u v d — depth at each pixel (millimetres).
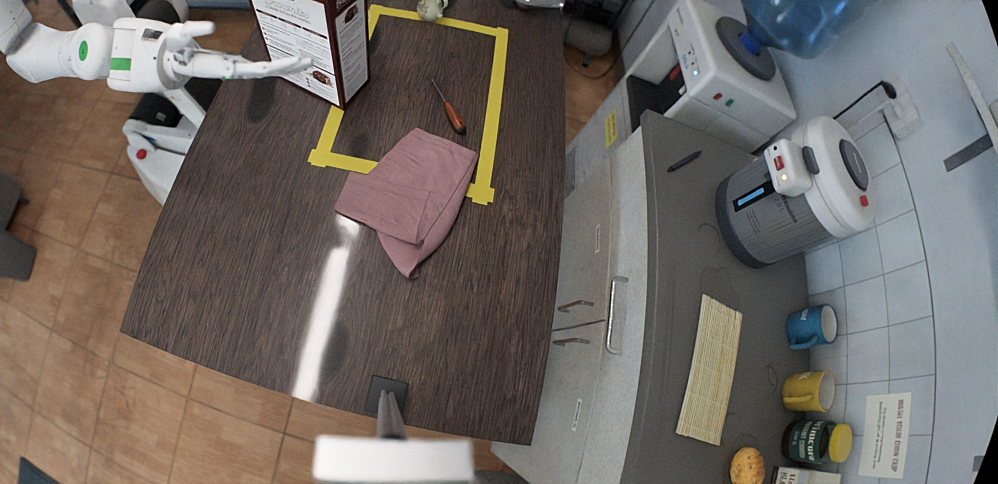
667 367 488
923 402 176
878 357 300
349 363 597
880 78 328
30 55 447
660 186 590
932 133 214
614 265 697
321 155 719
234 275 643
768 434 432
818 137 333
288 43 643
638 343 548
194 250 657
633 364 544
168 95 877
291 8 546
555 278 642
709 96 636
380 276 644
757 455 379
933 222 220
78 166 1568
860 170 298
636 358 541
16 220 1473
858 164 301
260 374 589
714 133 725
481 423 564
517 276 644
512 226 674
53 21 2004
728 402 461
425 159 711
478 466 1175
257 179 703
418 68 792
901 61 263
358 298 632
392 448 195
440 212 659
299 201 688
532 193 695
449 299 631
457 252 658
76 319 1323
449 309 626
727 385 461
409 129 739
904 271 276
